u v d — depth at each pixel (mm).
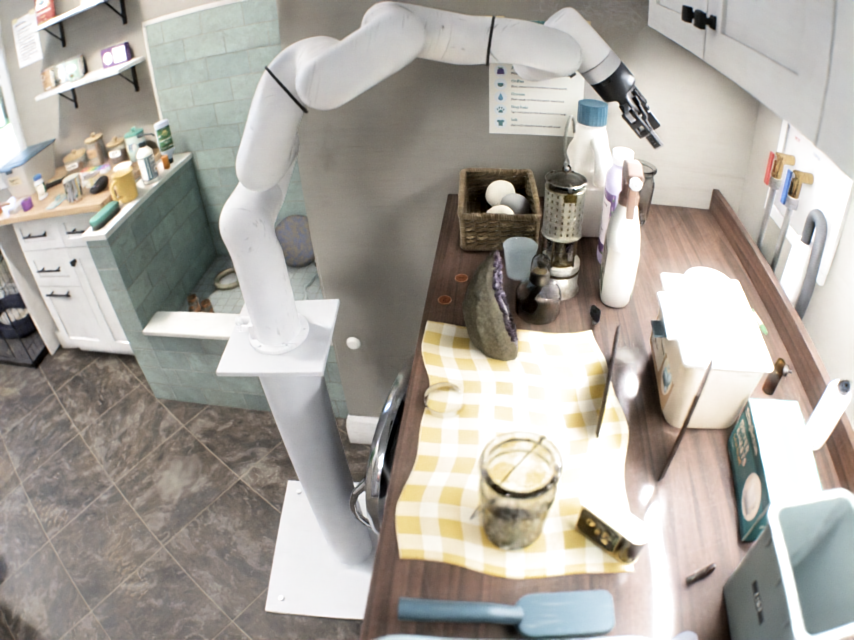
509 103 1162
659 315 809
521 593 564
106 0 1538
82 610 1360
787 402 631
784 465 554
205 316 1953
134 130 1991
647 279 1021
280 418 1138
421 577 586
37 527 1598
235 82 1930
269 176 813
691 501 637
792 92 425
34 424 2031
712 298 740
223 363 1001
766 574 423
